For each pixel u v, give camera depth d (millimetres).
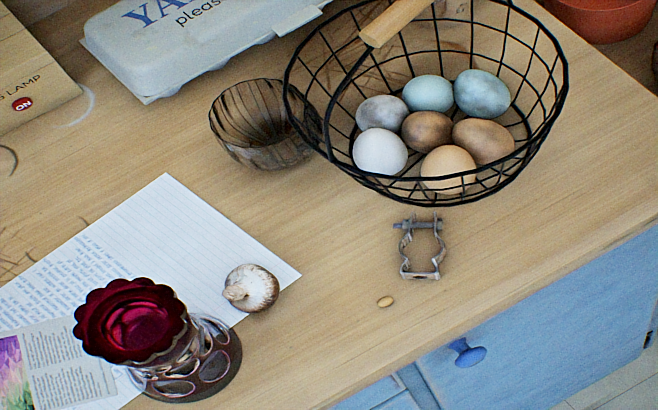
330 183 1017
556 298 1113
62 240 1032
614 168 982
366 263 977
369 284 968
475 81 978
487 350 1153
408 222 971
